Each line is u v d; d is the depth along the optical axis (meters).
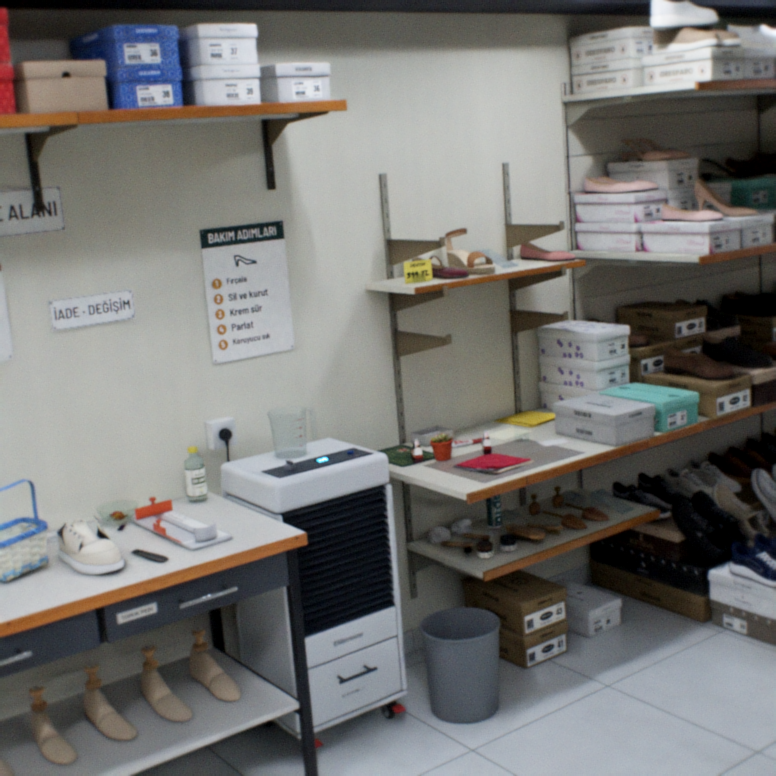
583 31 4.334
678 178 4.283
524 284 4.178
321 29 3.652
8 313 3.168
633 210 4.159
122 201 3.327
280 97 3.208
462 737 3.549
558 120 4.313
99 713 3.162
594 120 4.414
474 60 4.038
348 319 3.853
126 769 2.947
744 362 4.258
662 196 4.233
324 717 3.485
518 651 3.981
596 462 3.717
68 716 3.261
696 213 4.020
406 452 3.913
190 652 3.447
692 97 4.736
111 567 2.905
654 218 4.227
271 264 3.644
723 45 3.868
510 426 4.172
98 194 3.281
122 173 3.316
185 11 3.369
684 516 4.248
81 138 3.230
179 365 3.501
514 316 4.254
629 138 4.542
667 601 4.359
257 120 3.556
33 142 3.117
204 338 3.540
